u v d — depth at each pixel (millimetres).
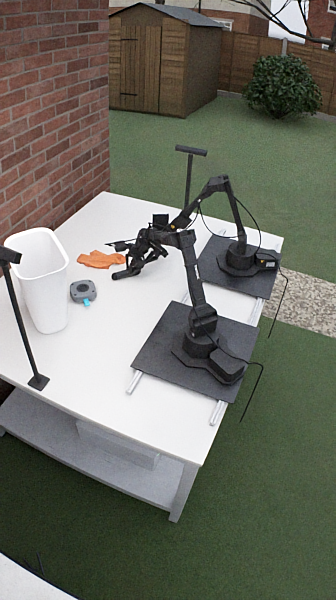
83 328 1489
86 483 1809
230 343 1414
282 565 1435
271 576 1394
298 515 1647
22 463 1865
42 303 1321
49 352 1390
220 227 2077
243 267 1729
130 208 2205
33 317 1391
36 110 1674
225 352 1283
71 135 2027
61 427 1814
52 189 2040
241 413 2164
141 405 1234
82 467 1653
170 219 2122
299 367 2424
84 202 2409
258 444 2000
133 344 1436
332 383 2313
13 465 1850
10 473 1810
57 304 1362
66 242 1930
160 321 1493
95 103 2121
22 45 1388
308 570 1391
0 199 1673
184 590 1366
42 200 1988
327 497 1708
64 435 1780
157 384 1301
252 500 1738
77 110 1984
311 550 1479
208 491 1790
